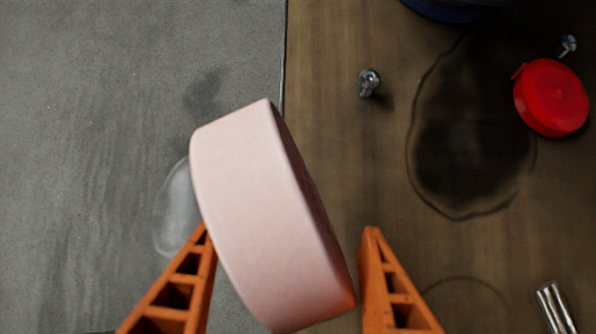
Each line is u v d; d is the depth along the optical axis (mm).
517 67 279
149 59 1281
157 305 103
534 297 226
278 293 111
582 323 229
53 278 1077
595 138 266
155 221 1137
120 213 1139
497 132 262
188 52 1292
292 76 270
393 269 122
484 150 258
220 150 117
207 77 1268
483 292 234
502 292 234
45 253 1095
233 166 112
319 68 272
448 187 250
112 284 1082
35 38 1298
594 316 230
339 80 270
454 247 241
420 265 238
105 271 1091
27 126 1204
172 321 97
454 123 262
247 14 1339
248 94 1256
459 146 258
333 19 283
